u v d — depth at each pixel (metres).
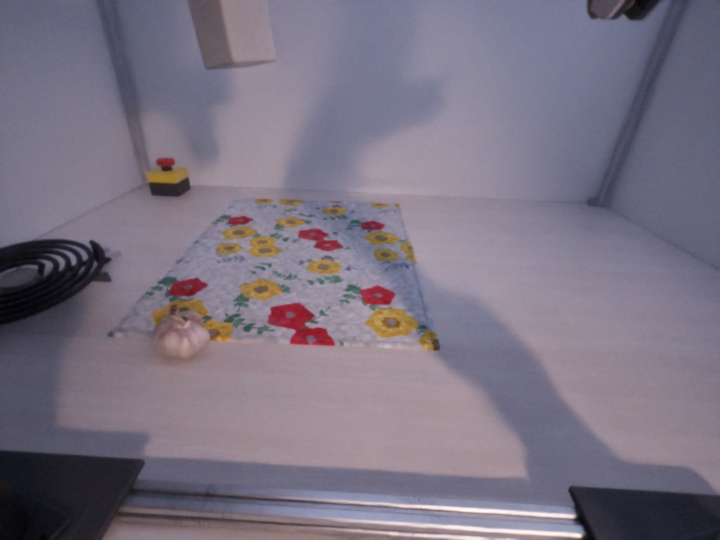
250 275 0.553
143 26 0.801
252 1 0.286
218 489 0.256
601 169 0.908
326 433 0.322
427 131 0.882
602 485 0.289
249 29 0.289
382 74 0.827
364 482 0.285
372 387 0.371
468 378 0.386
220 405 0.345
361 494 0.256
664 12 0.750
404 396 0.362
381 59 0.813
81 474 0.255
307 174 0.945
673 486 0.291
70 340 0.417
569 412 0.352
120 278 0.540
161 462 0.293
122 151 0.871
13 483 0.248
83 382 0.363
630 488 0.288
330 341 0.425
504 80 0.822
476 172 0.924
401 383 0.377
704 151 0.672
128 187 0.900
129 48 0.823
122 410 0.336
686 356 0.430
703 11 0.688
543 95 0.833
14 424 0.319
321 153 0.918
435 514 0.250
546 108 0.846
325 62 0.820
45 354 0.396
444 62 0.810
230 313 0.466
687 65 0.717
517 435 0.327
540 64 0.804
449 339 0.442
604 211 0.898
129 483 0.252
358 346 0.424
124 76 0.834
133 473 0.257
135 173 0.925
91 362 0.388
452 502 0.253
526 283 0.570
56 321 0.446
